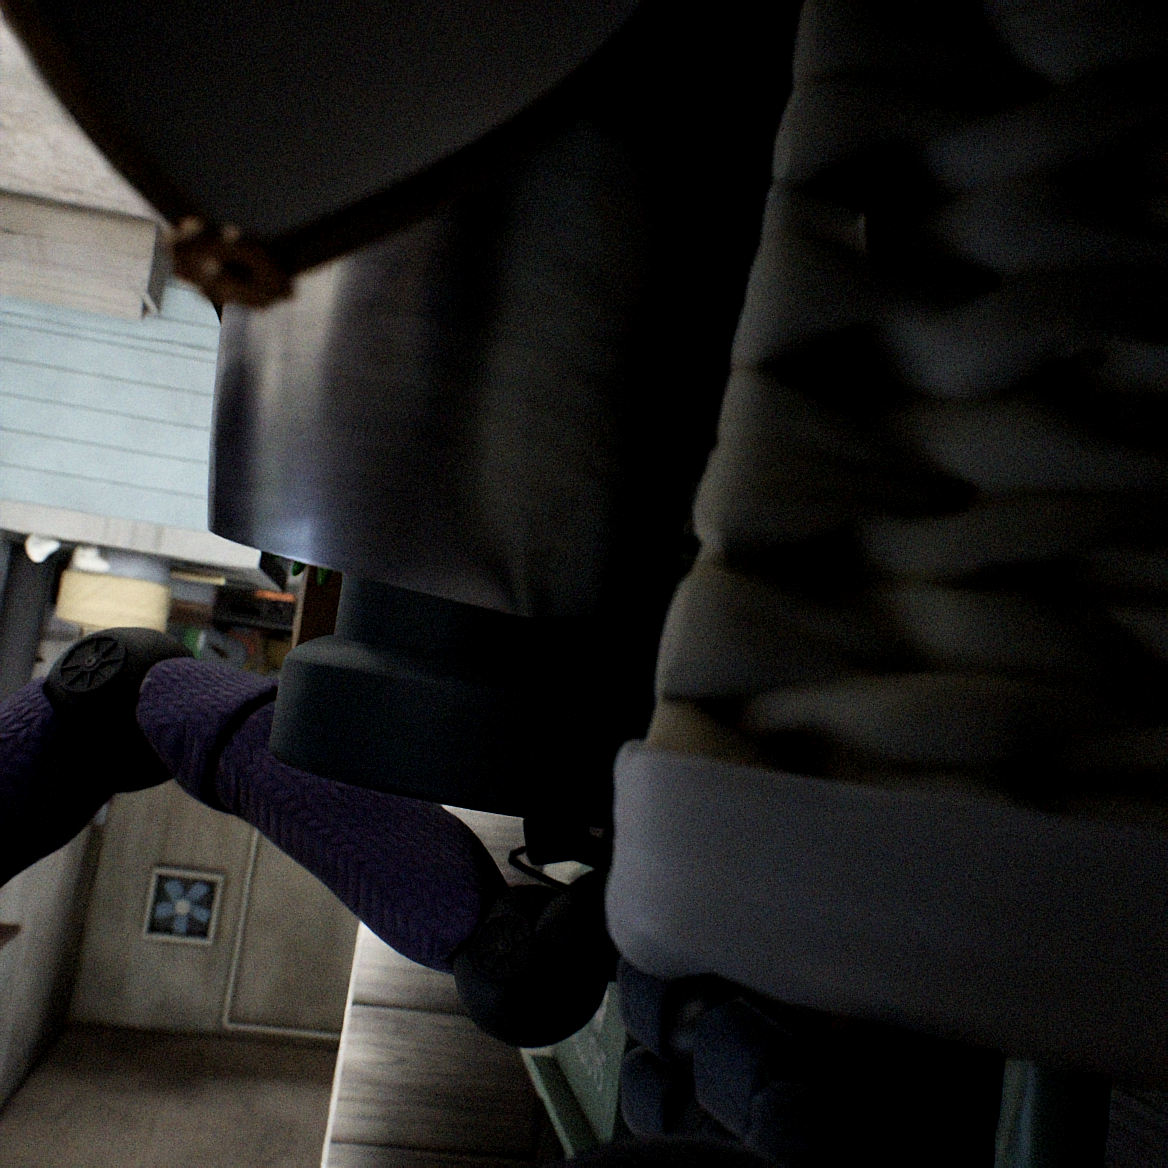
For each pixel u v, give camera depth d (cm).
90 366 289.1
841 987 13.7
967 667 14.1
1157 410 14.3
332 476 21.7
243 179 10.9
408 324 21.5
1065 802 13.8
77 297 282.3
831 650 14.5
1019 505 14.3
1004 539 14.1
